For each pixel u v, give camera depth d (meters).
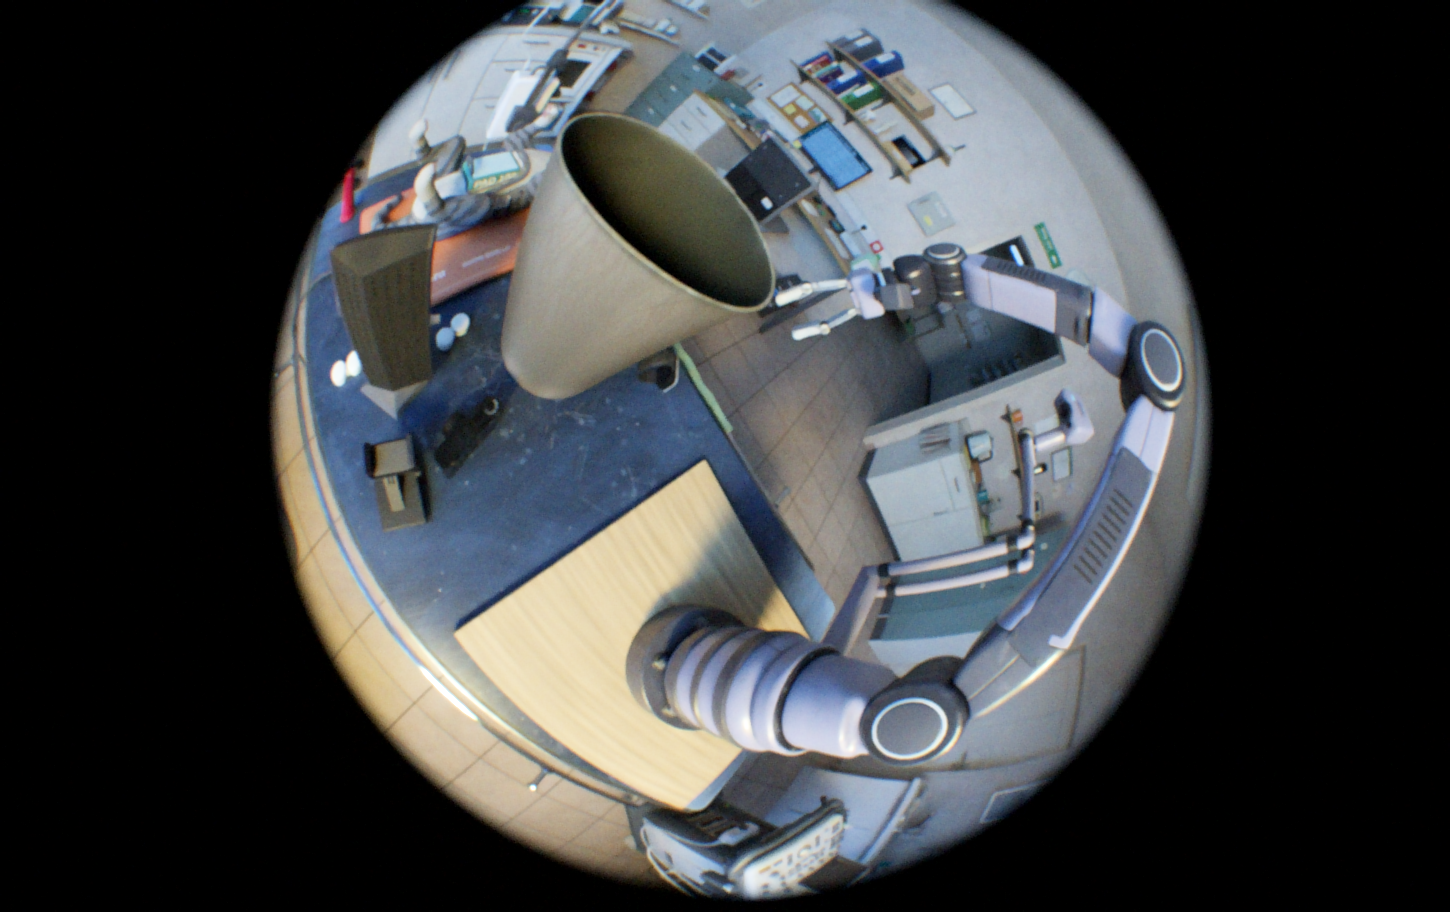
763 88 1.649
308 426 0.280
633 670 0.324
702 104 1.437
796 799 1.002
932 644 1.802
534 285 0.237
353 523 0.148
